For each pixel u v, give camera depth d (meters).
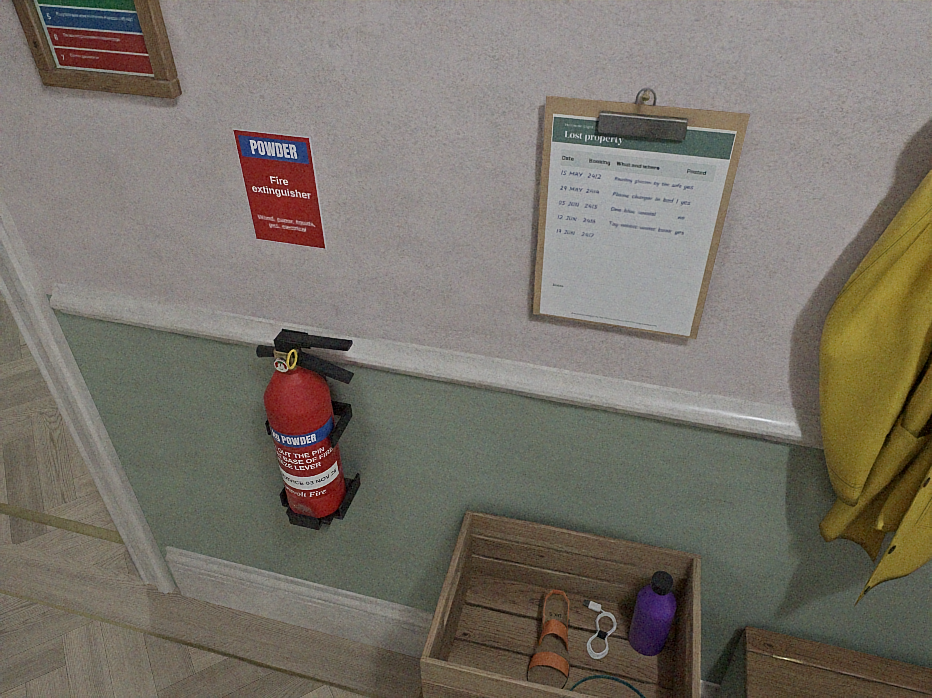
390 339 1.199
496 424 1.253
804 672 1.291
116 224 1.208
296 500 1.334
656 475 1.224
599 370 1.121
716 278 0.973
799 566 1.265
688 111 0.831
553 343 1.113
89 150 1.128
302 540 1.647
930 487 0.914
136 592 1.946
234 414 1.433
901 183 0.837
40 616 1.893
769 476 1.158
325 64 0.938
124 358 1.419
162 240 1.202
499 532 1.359
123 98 1.053
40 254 1.303
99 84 1.022
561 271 1.004
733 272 0.961
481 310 1.112
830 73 0.788
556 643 1.332
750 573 1.309
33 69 1.065
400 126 0.962
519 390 1.156
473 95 0.910
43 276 1.337
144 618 1.886
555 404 1.188
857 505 1.016
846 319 0.882
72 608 1.910
